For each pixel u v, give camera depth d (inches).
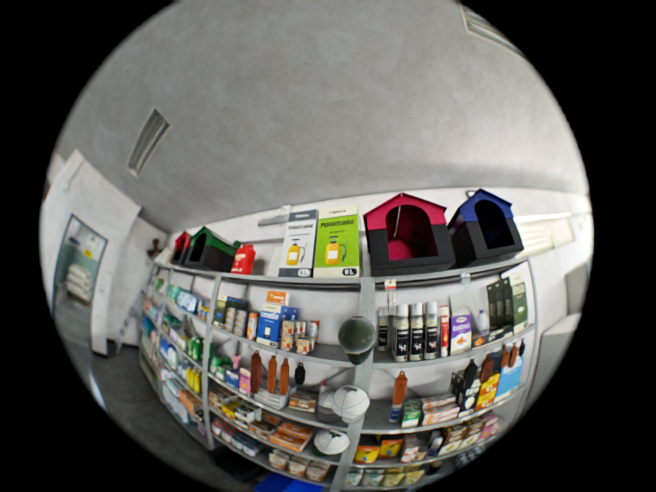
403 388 17.07
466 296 30.92
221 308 40.40
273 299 37.94
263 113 30.77
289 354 28.27
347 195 56.69
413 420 12.85
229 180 52.83
